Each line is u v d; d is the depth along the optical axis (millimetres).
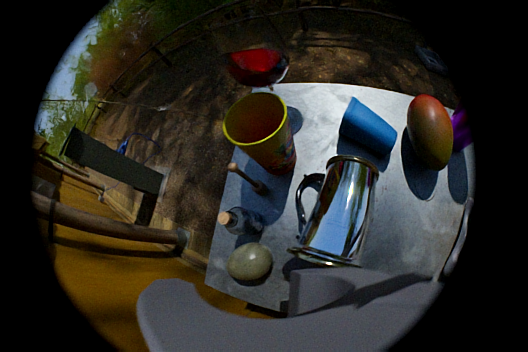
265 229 272
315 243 156
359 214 150
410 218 175
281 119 240
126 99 3548
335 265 126
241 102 217
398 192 200
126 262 647
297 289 83
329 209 167
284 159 241
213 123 1515
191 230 1231
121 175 1099
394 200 199
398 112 232
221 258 282
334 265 126
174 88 2198
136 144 2101
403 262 155
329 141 278
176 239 1113
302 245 168
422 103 141
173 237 1088
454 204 124
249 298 236
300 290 79
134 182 1231
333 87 309
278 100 196
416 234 160
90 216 526
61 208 355
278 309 212
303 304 73
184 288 55
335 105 295
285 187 283
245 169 323
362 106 212
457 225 108
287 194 278
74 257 337
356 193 159
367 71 1086
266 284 237
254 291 239
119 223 706
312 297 69
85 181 1869
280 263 243
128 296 374
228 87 1636
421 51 722
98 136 4239
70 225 391
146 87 3001
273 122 260
